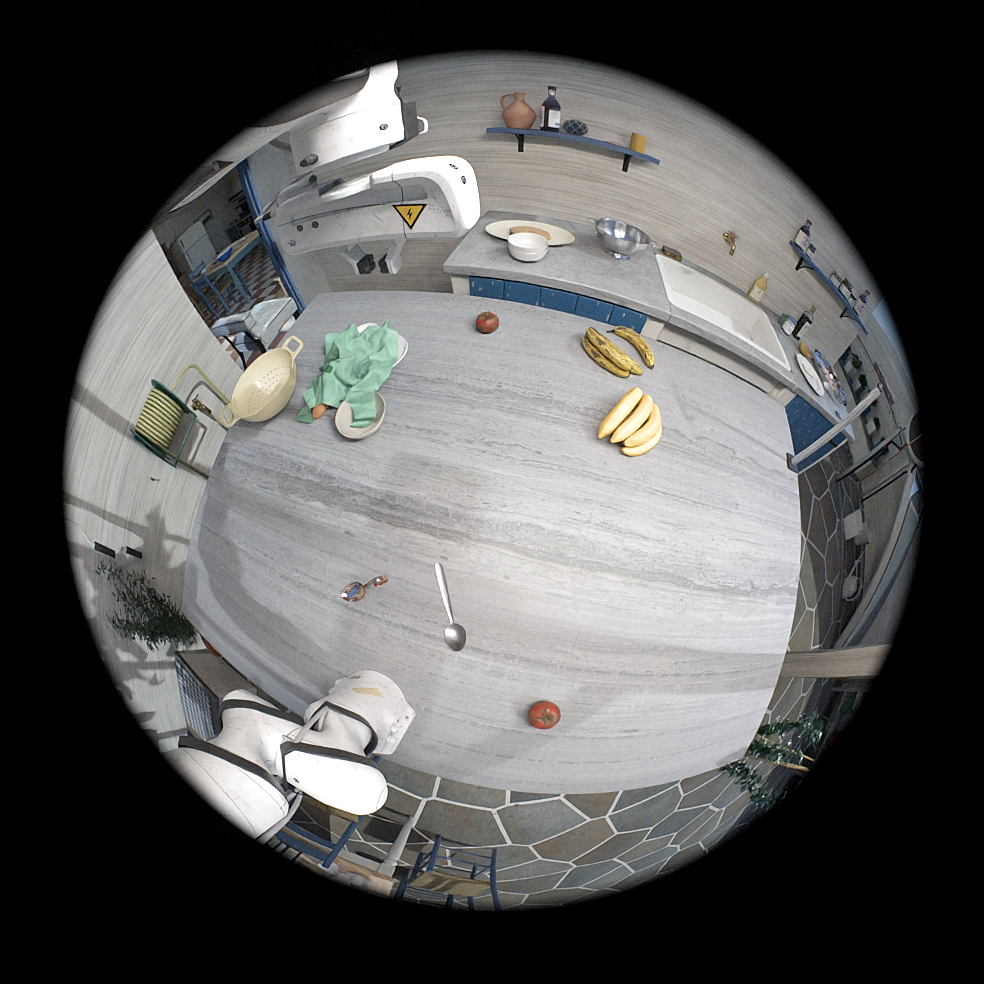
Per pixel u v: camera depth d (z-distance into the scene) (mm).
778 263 674
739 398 787
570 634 577
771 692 453
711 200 614
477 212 181
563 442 720
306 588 601
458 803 950
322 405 726
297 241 185
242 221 2409
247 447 725
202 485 1137
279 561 619
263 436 736
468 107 468
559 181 865
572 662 556
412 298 907
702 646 547
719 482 687
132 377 458
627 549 635
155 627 504
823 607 1185
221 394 1062
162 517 826
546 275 876
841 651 325
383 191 145
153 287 351
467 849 738
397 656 560
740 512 657
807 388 781
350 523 655
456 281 1002
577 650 565
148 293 337
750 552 619
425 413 747
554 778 447
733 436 736
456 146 730
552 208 1029
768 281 826
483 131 630
